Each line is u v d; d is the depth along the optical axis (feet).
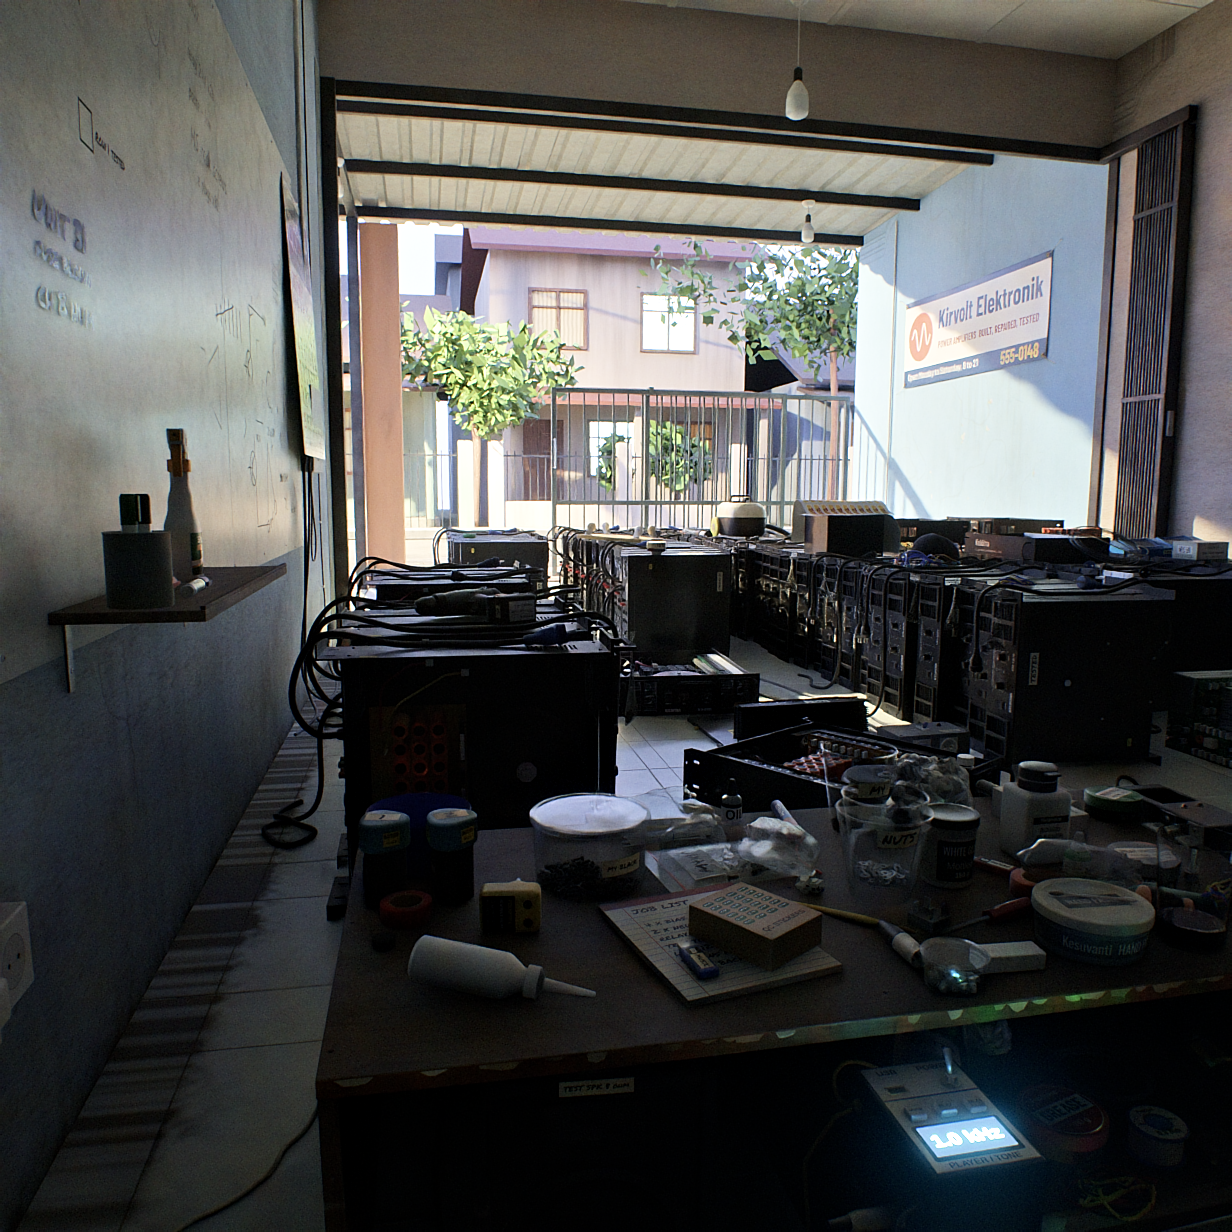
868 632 10.893
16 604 3.305
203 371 6.248
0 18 3.204
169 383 5.395
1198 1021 3.758
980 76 16.103
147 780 4.888
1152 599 8.547
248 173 7.992
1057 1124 3.013
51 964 3.572
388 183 22.254
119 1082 3.995
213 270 6.591
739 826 4.008
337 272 14.469
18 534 3.333
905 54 15.794
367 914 3.154
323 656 5.430
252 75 8.360
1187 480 15.330
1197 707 9.034
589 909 3.205
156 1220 3.226
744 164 21.154
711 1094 2.602
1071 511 18.184
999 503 20.499
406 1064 2.323
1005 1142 2.220
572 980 2.735
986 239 20.668
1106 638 8.491
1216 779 8.342
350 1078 2.270
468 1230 3.209
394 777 5.901
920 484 23.785
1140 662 8.576
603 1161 2.635
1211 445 14.825
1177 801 4.221
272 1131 3.703
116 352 4.455
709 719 10.350
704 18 15.073
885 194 23.067
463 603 7.072
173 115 5.536
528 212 24.446
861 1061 2.526
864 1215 2.237
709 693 10.698
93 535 4.103
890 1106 2.360
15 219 3.334
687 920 3.072
